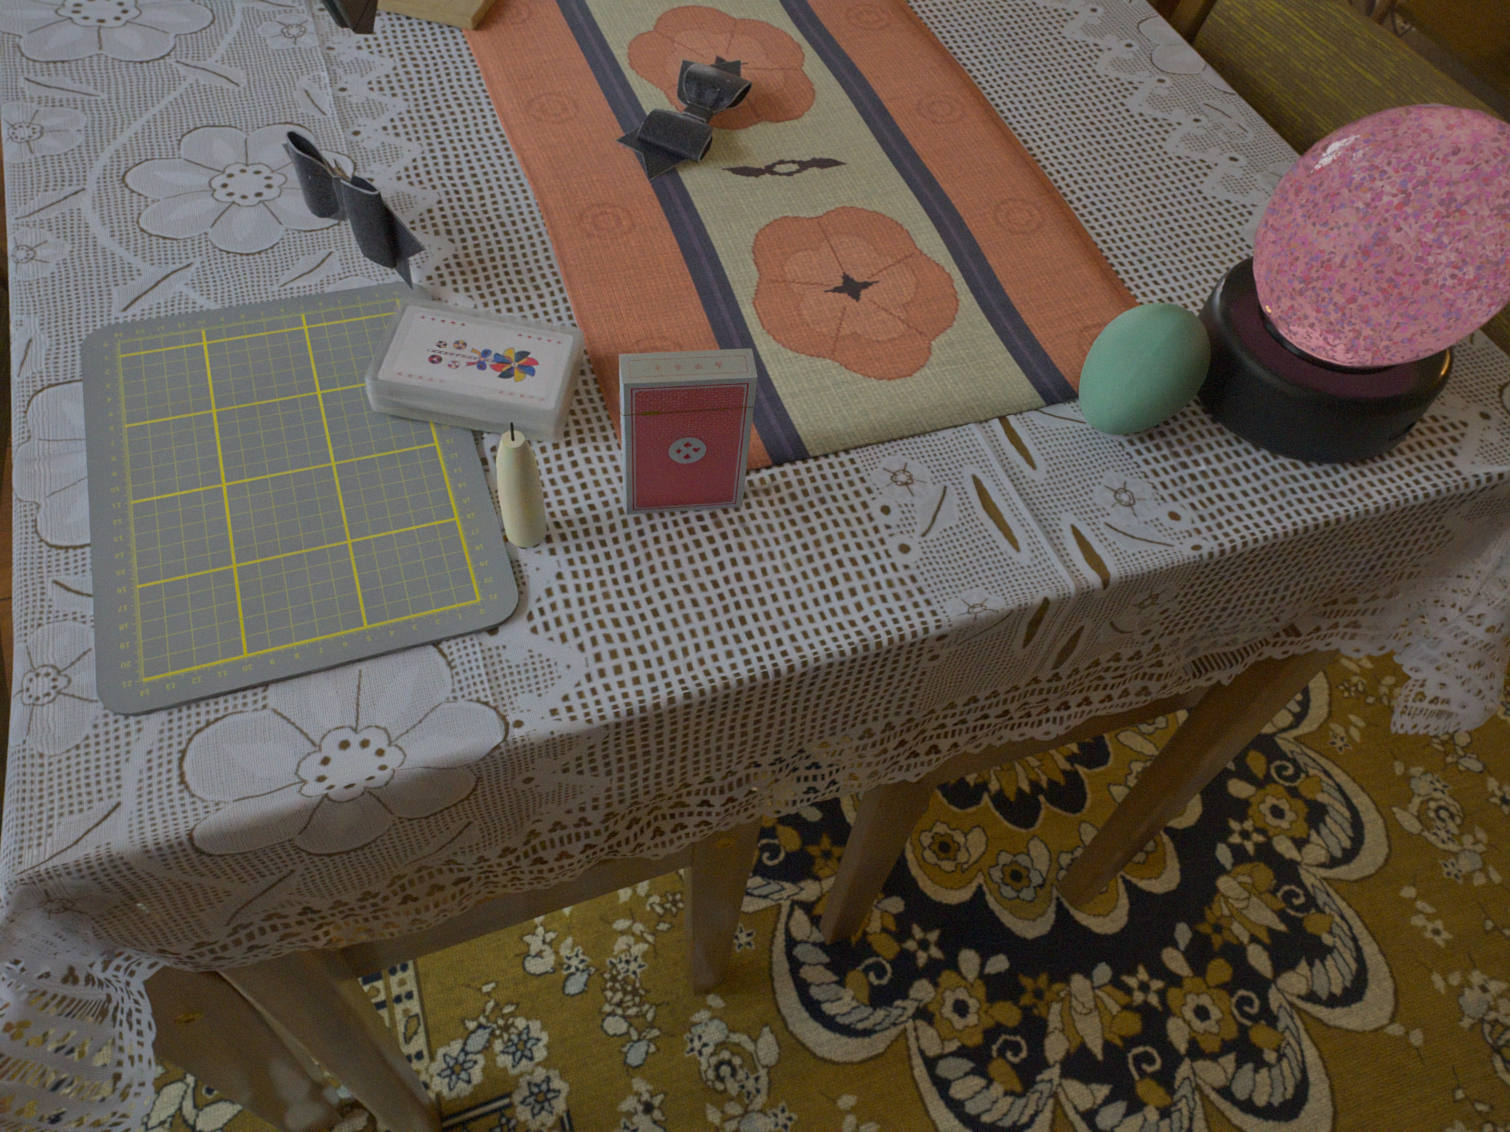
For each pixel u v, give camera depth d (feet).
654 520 1.811
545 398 1.853
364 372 1.934
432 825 1.645
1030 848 4.160
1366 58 2.766
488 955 3.791
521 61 2.516
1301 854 4.237
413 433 1.864
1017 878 4.089
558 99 2.445
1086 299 2.198
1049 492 1.910
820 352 2.059
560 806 1.772
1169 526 1.886
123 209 2.136
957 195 2.360
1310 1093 3.752
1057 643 1.944
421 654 1.634
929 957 3.899
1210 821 4.284
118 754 1.518
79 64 2.374
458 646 1.647
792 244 2.232
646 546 1.784
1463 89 2.662
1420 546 2.268
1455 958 4.058
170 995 2.309
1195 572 1.899
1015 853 4.144
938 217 2.314
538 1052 3.630
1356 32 2.797
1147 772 3.332
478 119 2.391
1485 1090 3.815
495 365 1.881
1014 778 4.320
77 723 1.534
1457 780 4.473
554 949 3.817
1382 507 1.951
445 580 1.700
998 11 2.816
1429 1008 3.948
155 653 1.593
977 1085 3.676
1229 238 2.350
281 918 1.851
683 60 2.496
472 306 2.064
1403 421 1.914
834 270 2.196
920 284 2.190
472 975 3.750
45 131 2.249
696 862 2.776
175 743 1.528
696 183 2.318
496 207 2.238
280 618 1.640
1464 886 4.218
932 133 2.482
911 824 3.153
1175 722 4.523
